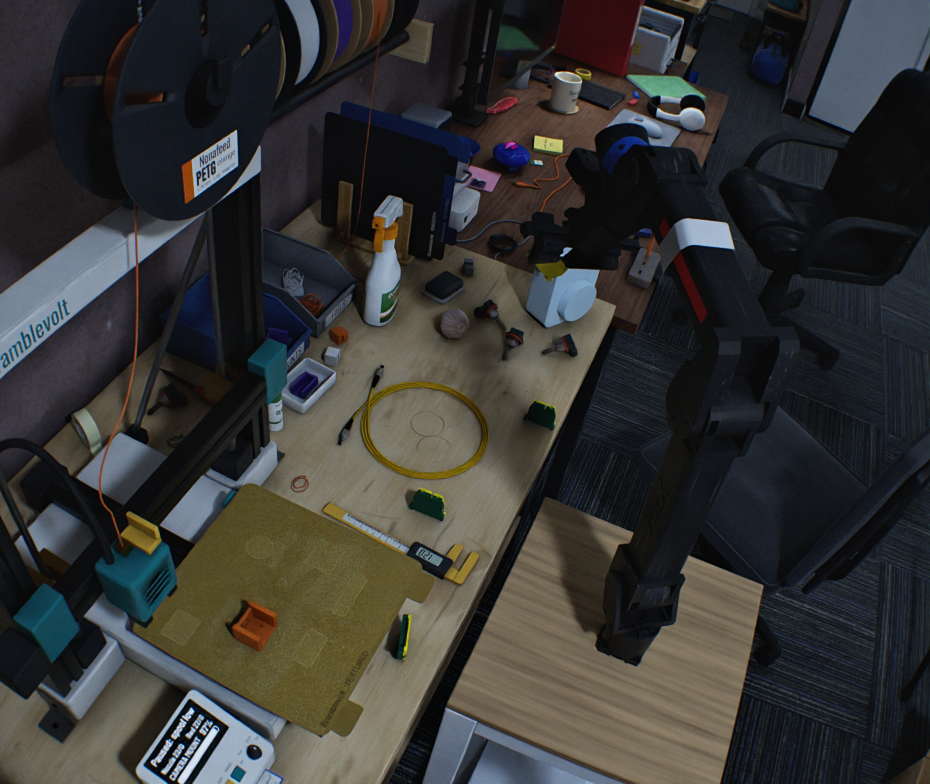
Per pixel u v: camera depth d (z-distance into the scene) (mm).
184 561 852
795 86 4471
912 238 2252
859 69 4251
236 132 605
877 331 3006
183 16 483
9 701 788
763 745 1707
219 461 974
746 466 1703
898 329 3047
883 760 1697
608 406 2452
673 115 2254
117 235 604
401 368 1270
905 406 2689
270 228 1487
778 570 1515
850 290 3193
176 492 781
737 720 1749
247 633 776
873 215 2410
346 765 815
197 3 490
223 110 576
